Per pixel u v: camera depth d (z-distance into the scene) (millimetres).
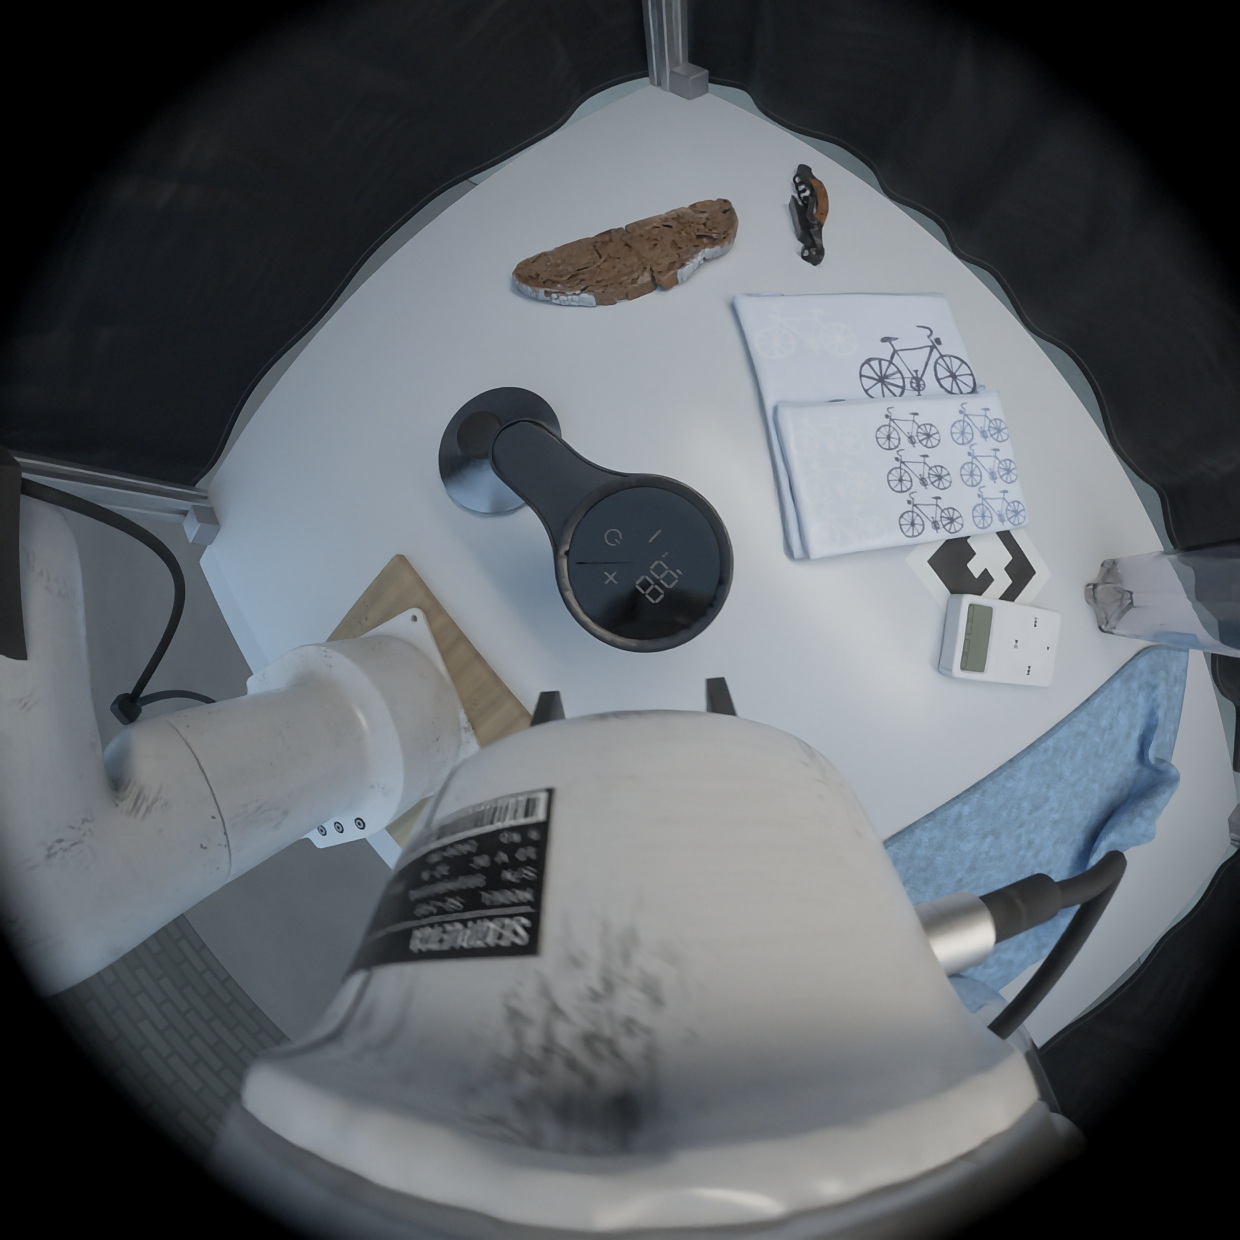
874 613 260
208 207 146
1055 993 241
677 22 180
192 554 1240
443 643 282
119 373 181
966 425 229
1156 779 202
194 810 102
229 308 223
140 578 1305
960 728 254
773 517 265
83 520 1404
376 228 272
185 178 119
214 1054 977
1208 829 211
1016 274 210
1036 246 177
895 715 260
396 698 219
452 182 276
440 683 267
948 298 239
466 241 281
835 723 265
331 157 186
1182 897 215
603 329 272
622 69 240
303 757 163
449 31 136
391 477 294
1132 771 227
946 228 229
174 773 101
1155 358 154
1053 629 226
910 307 235
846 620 262
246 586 317
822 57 160
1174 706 219
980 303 236
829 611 263
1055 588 240
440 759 250
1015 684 232
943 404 230
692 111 252
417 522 292
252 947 1325
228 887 1312
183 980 1135
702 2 162
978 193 179
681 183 259
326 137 169
